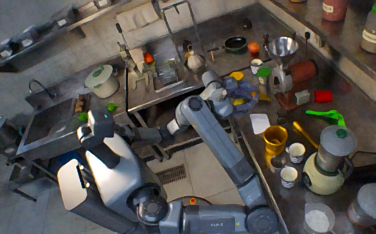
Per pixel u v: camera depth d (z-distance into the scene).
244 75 1.620
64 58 2.008
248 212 0.660
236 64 1.728
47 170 2.104
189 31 2.073
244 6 2.022
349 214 0.832
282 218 0.937
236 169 0.660
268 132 1.141
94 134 0.662
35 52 1.890
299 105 1.291
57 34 1.583
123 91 1.932
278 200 0.996
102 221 0.796
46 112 2.201
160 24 1.996
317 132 1.156
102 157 0.748
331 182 0.857
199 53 1.972
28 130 2.019
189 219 0.669
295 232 0.881
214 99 0.784
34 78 2.070
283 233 1.338
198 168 2.188
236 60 1.761
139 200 0.715
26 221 2.323
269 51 1.127
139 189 0.747
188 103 0.680
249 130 1.303
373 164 0.902
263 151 1.188
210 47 1.986
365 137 1.045
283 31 1.686
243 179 0.654
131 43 2.067
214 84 1.079
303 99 1.259
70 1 1.670
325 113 1.178
